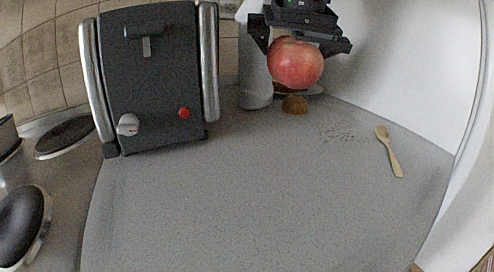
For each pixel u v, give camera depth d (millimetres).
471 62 129
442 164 181
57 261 70
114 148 196
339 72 452
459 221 368
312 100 446
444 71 193
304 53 227
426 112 251
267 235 131
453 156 193
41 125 330
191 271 101
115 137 197
